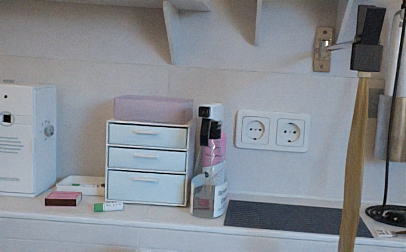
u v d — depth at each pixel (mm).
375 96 801
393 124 735
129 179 729
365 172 825
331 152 823
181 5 745
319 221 706
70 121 837
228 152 831
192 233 662
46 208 696
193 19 810
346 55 807
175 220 679
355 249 654
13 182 734
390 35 798
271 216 717
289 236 656
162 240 666
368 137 816
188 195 766
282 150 817
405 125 732
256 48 812
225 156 833
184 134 717
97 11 816
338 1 790
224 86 814
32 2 819
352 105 809
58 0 793
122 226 666
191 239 663
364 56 483
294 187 835
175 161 724
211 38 813
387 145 686
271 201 802
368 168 824
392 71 738
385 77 809
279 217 715
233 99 817
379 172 824
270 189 838
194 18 810
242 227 669
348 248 522
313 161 827
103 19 817
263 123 809
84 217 669
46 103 761
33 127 722
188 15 809
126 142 721
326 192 834
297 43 808
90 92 827
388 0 790
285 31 805
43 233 673
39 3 818
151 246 668
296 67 814
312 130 819
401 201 830
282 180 834
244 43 812
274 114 808
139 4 770
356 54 483
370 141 817
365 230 682
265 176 835
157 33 816
